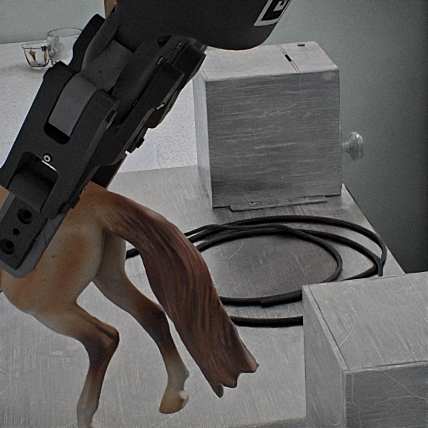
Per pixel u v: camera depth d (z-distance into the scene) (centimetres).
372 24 297.8
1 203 49.9
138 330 116.3
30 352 113.4
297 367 108.4
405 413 78.6
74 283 51.2
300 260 128.8
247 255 130.7
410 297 86.0
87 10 287.3
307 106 140.3
